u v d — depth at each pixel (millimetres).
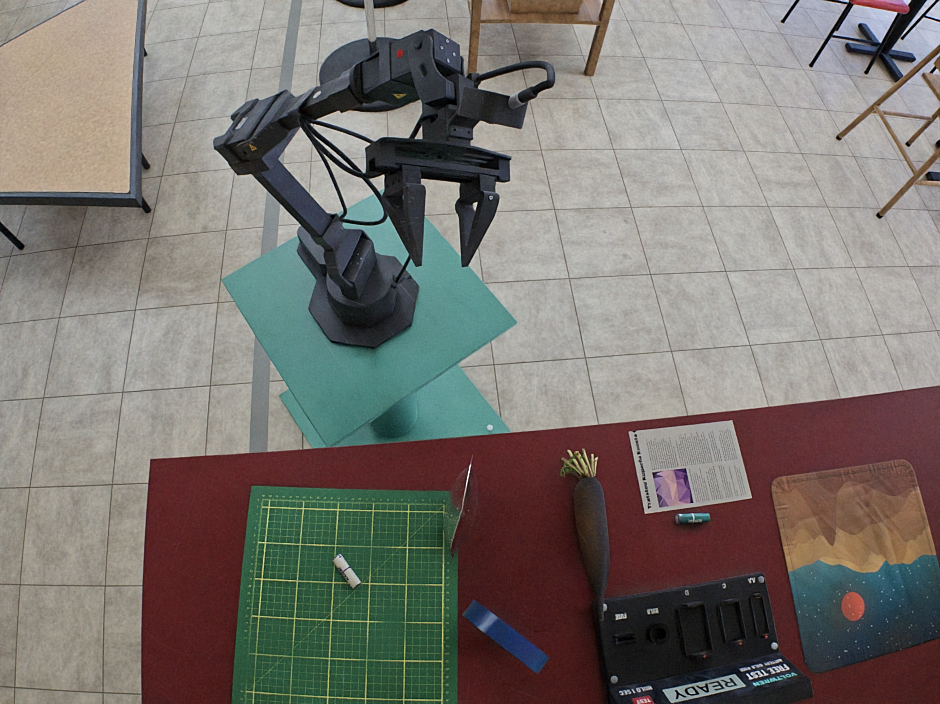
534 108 2339
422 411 1752
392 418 1538
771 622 703
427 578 729
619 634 689
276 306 1055
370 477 782
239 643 679
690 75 2511
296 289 1072
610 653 683
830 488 805
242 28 2501
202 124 2223
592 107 2365
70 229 1981
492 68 2435
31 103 1740
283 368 1004
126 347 1796
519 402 1794
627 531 770
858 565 758
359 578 724
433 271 1103
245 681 660
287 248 1109
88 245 1955
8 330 1795
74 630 1423
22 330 1798
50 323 1816
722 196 2201
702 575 748
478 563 743
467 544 752
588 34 2588
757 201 2205
